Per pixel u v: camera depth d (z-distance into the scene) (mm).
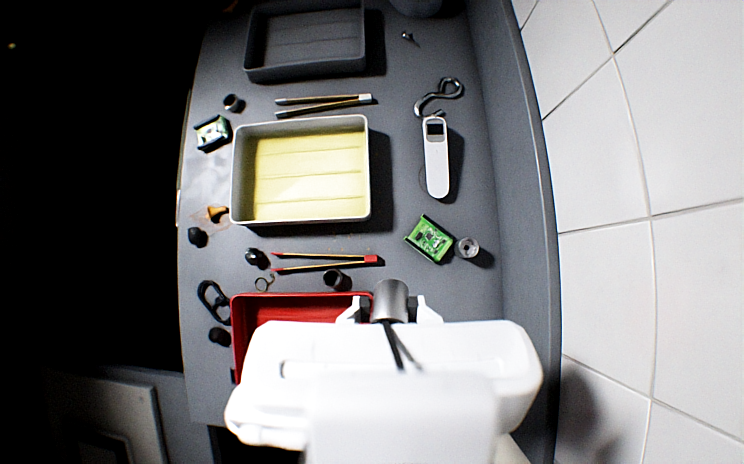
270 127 507
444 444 84
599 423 243
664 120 173
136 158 1490
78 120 1537
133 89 1544
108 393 562
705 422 128
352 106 542
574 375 300
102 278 1417
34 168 1091
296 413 156
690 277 158
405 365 185
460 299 502
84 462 526
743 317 115
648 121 189
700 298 148
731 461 101
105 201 1389
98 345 873
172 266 1419
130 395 562
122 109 1531
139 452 545
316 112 542
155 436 550
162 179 1471
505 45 407
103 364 599
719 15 108
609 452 219
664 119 173
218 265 514
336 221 498
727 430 110
